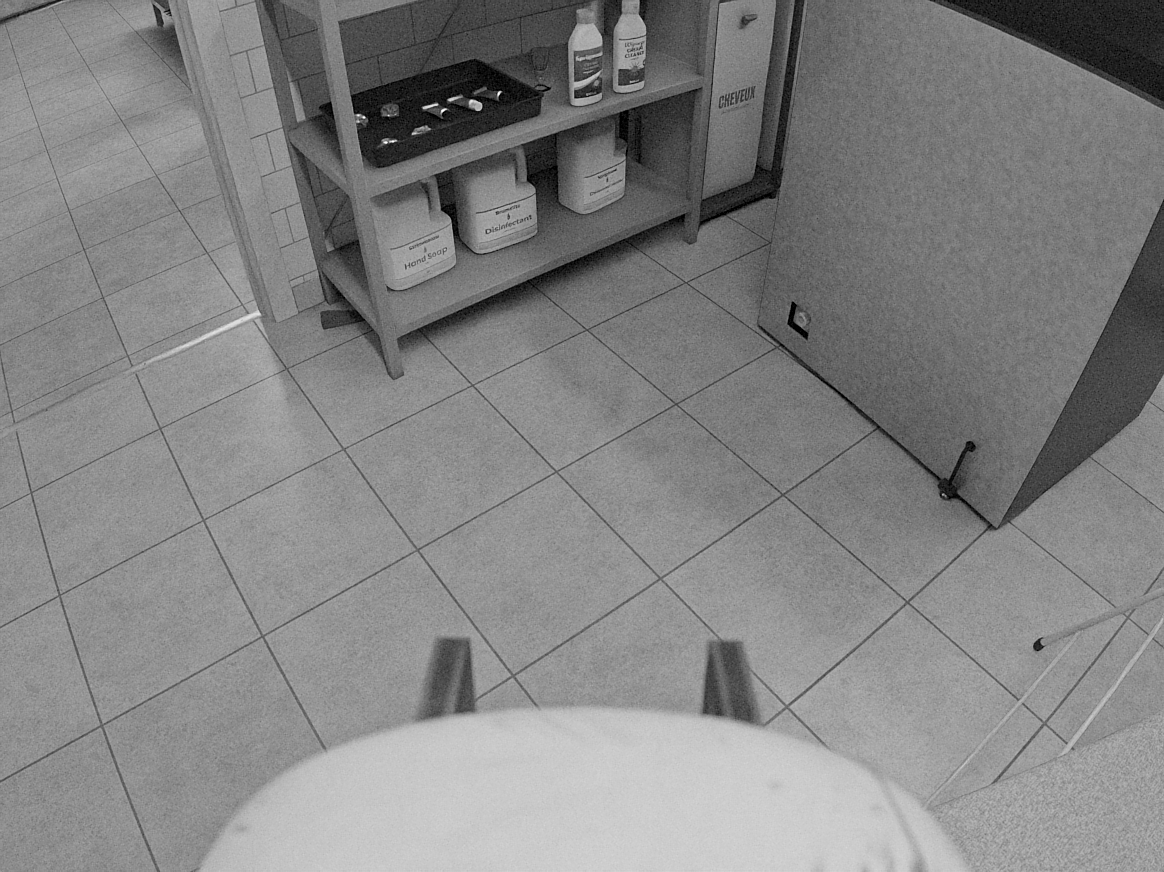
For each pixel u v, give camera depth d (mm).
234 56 1590
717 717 87
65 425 1804
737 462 1709
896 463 1702
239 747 1274
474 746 61
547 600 1480
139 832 1161
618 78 1813
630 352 1956
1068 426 1395
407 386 1880
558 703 1339
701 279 2163
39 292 2197
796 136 1614
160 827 1170
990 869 349
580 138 1986
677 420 1797
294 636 1425
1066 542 1545
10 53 3916
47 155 2867
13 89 3469
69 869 1107
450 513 1621
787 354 1949
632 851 51
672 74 1927
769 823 54
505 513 1621
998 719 1289
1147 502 1610
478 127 1676
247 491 1662
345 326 2039
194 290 2168
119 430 1791
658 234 2317
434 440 1760
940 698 1324
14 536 1571
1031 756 1238
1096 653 1365
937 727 1287
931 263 1444
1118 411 1592
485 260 1988
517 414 1813
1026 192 1204
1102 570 1493
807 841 53
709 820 54
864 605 1460
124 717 1301
